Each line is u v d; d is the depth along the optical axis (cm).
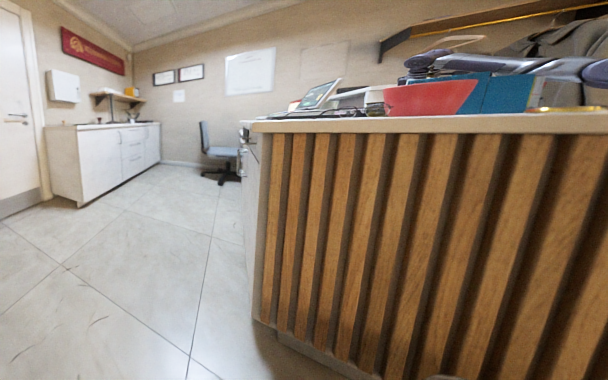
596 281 24.4
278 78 181.1
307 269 41.9
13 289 69.9
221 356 48.0
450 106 35.3
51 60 153.3
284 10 171.2
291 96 177.7
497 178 27.9
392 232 33.8
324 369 44.9
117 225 111.4
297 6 165.9
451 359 32.8
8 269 79.8
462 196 29.1
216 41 206.8
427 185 30.8
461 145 29.2
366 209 35.2
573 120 23.2
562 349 26.4
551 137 24.6
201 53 217.6
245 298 63.4
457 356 32.0
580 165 23.8
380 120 32.0
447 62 58.2
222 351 49.0
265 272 47.0
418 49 133.9
